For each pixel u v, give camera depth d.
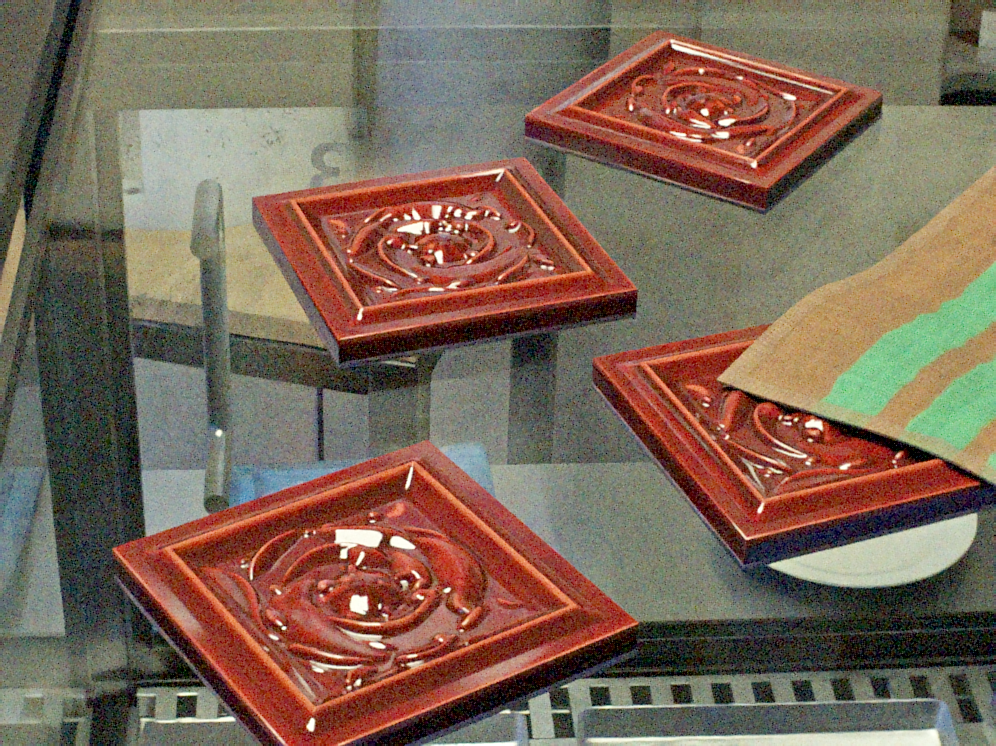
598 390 0.514
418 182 0.582
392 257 0.553
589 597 0.437
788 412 0.497
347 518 0.460
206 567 0.444
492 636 0.426
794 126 0.620
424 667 0.415
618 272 0.548
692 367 0.511
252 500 0.462
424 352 0.528
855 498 0.468
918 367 0.507
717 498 0.467
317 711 0.404
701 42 0.669
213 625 0.426
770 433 0.489
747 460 0.481
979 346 0.528
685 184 0.602
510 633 0.424
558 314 0.536
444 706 0.410
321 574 0.444
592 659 0.428
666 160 0.602
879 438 0.488
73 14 0.721
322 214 0.571
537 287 0.538
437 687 0.413
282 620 0.429
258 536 0.452
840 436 0.490
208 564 0.445
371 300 0.535
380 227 0.565
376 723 0.404
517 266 0.548
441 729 0.413
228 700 0.416
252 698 0.409
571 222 0.569
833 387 0.499
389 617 0.432
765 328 0.527
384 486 0.467
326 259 0.546
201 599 0.432
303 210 0.570
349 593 0.435
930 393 0.497
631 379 0.506
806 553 0.464
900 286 0.556
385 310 0.527
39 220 0.580
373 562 0.446
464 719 0.415
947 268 0.568
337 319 0.525
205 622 0.427
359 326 0.523
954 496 0.473
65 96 0.645
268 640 0.425
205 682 0.424
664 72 0.651
